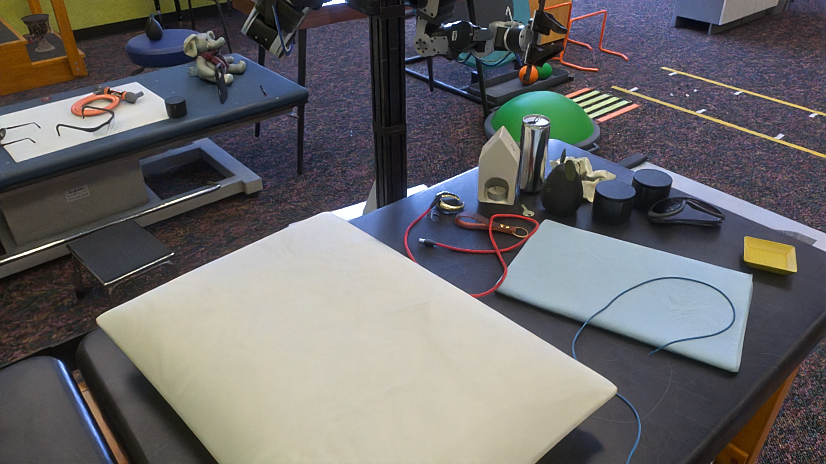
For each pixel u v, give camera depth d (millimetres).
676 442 804
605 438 808
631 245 1154
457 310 832
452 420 688
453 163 3109
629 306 1008
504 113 3291
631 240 1187
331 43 4782
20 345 2040
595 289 1046
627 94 3881
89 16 4839
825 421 1766
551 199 1234
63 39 3989
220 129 2576
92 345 958
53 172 2165
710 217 1255
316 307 825
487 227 1213
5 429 821
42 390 880
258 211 2737
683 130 3432
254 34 1123
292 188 2906
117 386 888
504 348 779
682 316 987
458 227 1227
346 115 3617
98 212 2520
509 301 1039
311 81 4089
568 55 4521
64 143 2261
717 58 4471
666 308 1004
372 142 3314
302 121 2902
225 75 2714
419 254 1152
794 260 1098
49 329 2105
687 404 855
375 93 1492
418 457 652
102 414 926
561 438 731
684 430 820
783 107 3709
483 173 1271
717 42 4795
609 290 1043
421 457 653
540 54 1301
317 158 3161
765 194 2845
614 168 1435
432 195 1335
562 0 4618
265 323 800
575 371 783
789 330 979
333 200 2813
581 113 3253
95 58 4531
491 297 1048
